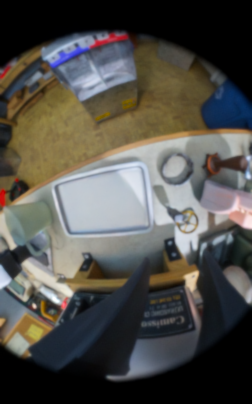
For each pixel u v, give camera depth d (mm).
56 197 218
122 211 208
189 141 146
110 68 382
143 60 503
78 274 219
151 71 568
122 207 206
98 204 214
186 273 128
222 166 112
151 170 180
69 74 392
